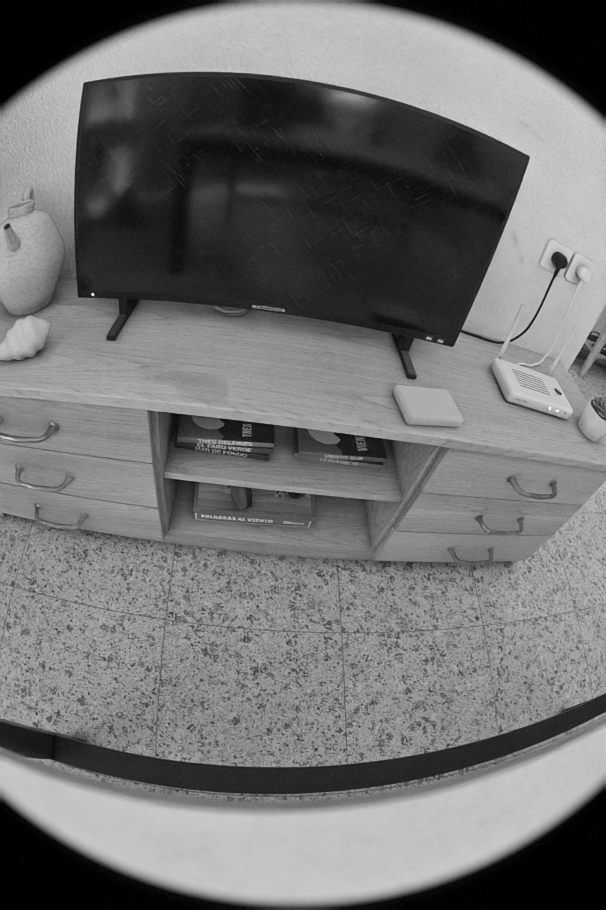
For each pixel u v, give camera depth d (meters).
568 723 0.577
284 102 0.430
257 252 0.628
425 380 0.750
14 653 0.687
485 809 0.077
